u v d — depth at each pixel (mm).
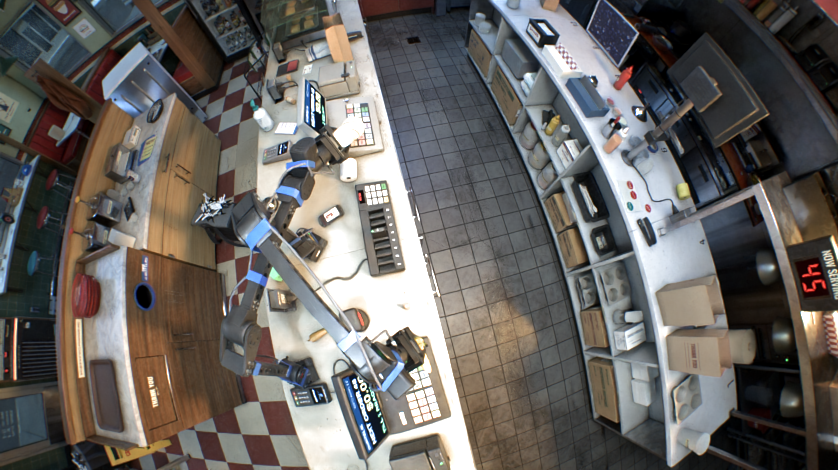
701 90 569
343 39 1187
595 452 1518
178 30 1699
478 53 2241
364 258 1087
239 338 496
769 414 997
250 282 567
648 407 1182
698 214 777
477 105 2379
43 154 1719
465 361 1809
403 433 896
